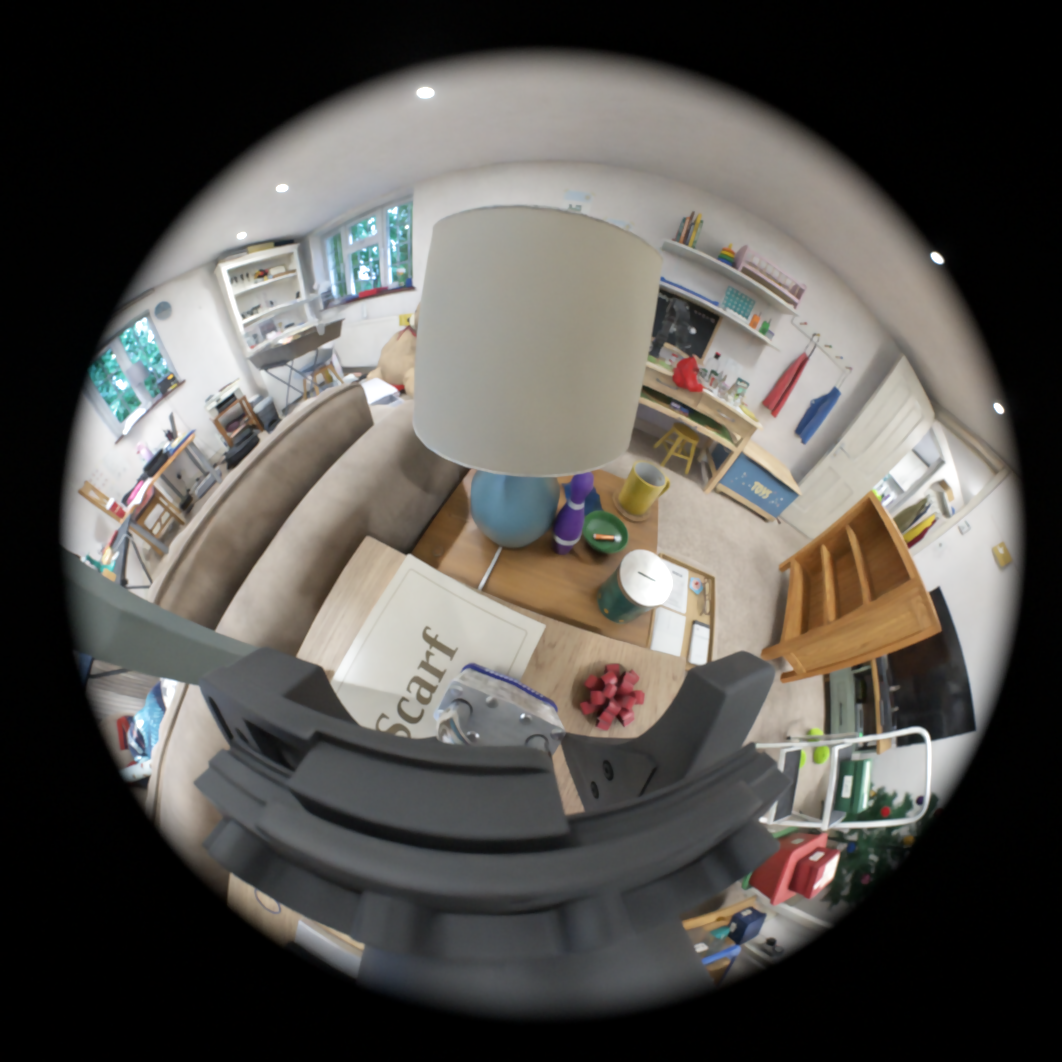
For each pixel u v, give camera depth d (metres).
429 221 0.800
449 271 0.090
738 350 1.111
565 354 0.128
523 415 0.158
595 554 0.465
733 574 1.275
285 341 0.852
